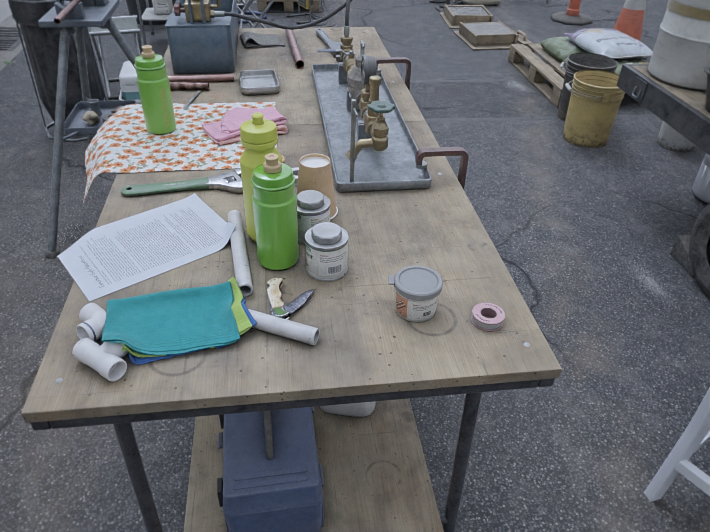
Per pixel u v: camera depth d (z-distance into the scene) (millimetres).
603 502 1657
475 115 3843
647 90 2637
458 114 3850
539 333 941
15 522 1570
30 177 3054
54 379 841
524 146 3488
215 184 1270
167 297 956
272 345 905
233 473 1181
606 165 3316
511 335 936
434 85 4266
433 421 1867
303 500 1181
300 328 900
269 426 1251
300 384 844
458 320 961
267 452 1203
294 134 1514
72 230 2675
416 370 871
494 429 1848
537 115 3867
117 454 1744
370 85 1335
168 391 828
